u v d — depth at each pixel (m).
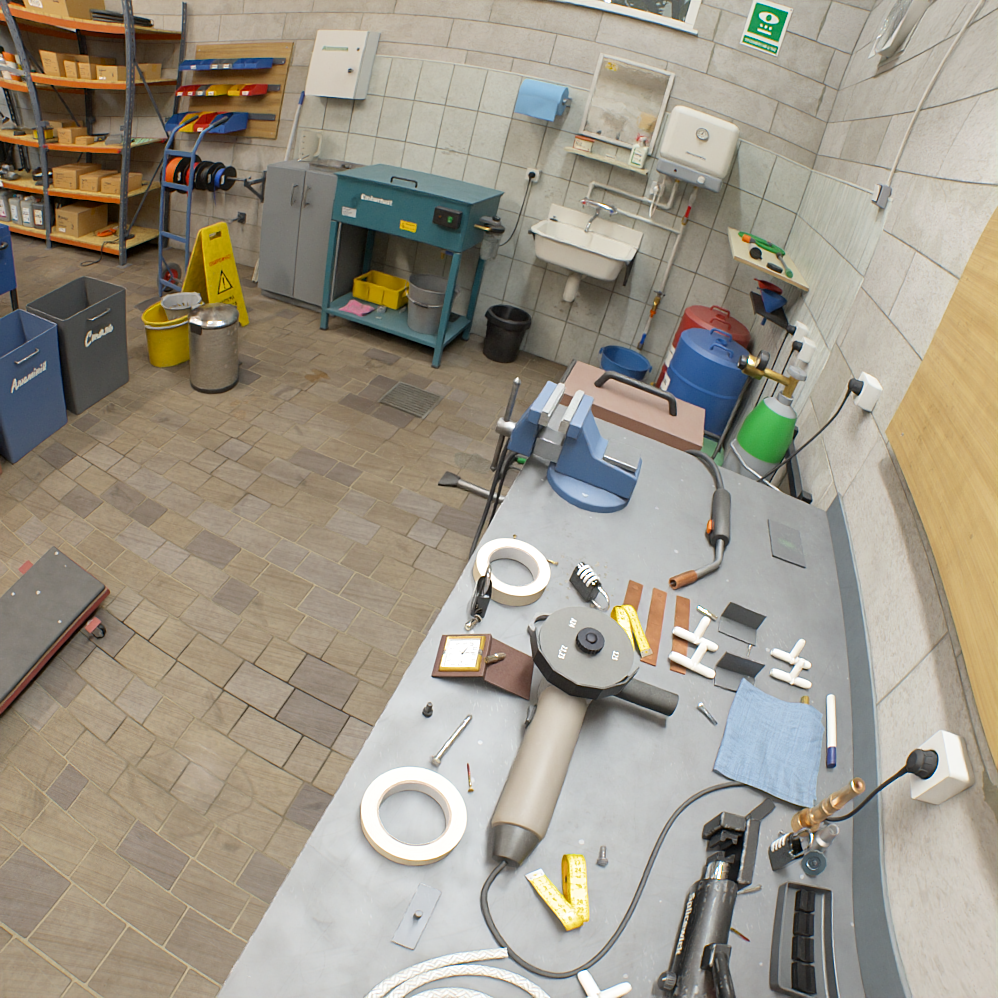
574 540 1.019
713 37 2.231
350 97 2.883
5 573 1.569
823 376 1.631
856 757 0.735
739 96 2.378
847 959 0.496
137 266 3.679
